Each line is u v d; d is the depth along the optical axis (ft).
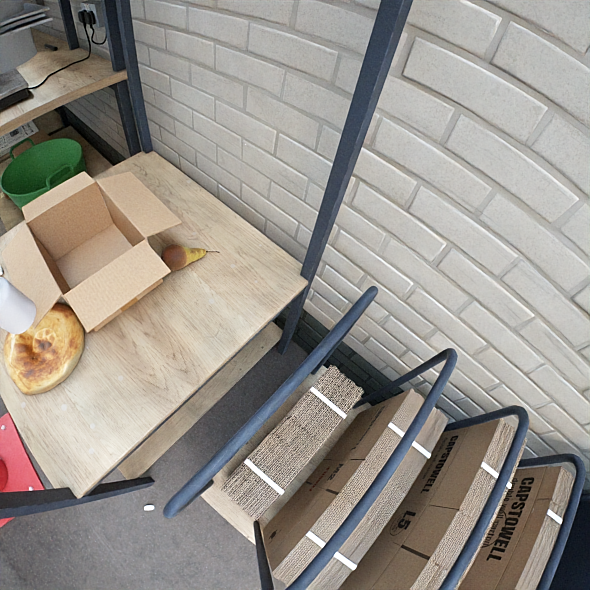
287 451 2.347
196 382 2.038
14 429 3.003
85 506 2.791
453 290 1.980
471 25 0.960
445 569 1.446
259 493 2.136
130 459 2.829
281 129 2.113
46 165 3.902
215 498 2.950
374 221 2.108
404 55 1.254
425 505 2.036
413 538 1.796
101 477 1.600
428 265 2.013
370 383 3.660
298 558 1.707
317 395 2.628
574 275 1.298
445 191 1.590
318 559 1.114
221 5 1.649
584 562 1.395
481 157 1.327
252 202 2.950
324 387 2.699
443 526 1.644
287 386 1.548
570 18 0.687
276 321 4.431
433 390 1.650
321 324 3.575
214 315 2.328
